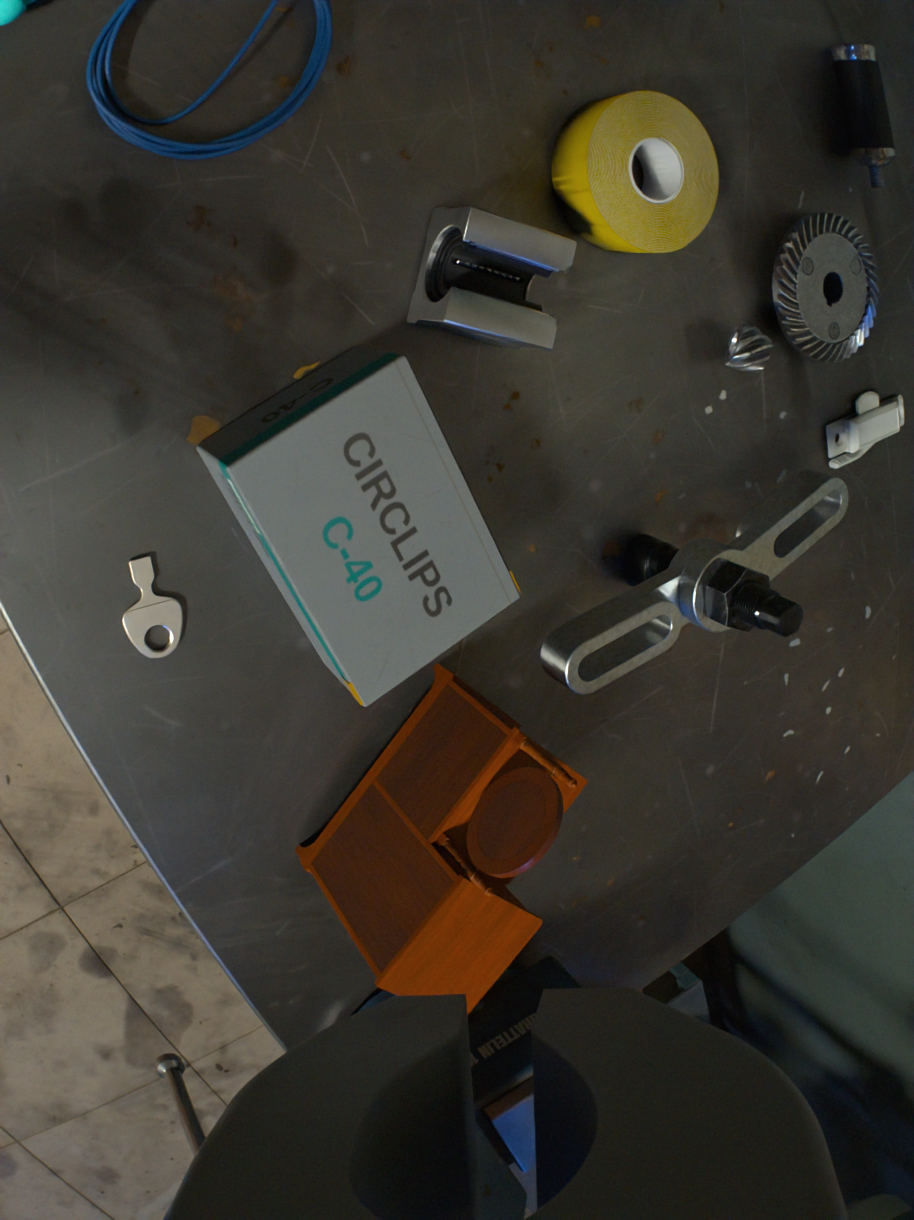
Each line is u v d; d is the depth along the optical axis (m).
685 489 0.426
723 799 0.501
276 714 0.364
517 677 0.412
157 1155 1.440
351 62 0.303
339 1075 0.105
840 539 0.487
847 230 0.415
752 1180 0.074
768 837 0.532
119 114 0.267
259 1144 0.086
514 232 0.317
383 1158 0.098
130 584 0.323
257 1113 0.093
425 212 0.334
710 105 0.375
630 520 0.417
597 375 0.388
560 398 0.383
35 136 0.261
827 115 0.407
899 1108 1.421
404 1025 0.126
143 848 0.353
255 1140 0.087
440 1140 0.114
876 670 0.537
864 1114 1.571
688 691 0.463
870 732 0.552
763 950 1.683
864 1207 1.066
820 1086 1.716
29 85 0.253
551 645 0.357
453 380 0.359
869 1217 1.040
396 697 0.387
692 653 0.457
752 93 0.384
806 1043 1.688
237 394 0.322
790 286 0.404
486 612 0.340
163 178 0.287
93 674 0.325
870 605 0.516
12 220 0.267
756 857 0.532
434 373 0.355
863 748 0.553
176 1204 0.073
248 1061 1.469
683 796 0.484
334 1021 0.422
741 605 0.355
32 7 0.242
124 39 0.263
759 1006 1.828
